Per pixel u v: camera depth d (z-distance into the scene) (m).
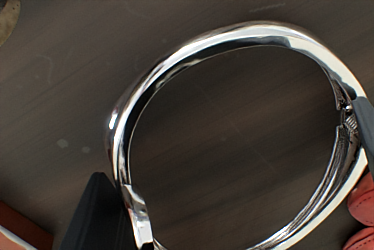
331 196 0.120
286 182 0.131
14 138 0.117
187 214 0.137
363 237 0.143
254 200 0.135
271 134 0.121
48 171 0.124
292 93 0.113
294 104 0.115
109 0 0.097
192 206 0.135
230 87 0.111
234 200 0.134
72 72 0.107
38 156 0.121
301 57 0.107
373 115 0.094
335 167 0.123
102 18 0.099
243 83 0.111
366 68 0.110
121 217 0.118
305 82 0.112
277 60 0.108
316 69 0.110
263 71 0.109
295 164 0.127
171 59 0.089
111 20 0.100
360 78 0.112
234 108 0.115
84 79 0.108
